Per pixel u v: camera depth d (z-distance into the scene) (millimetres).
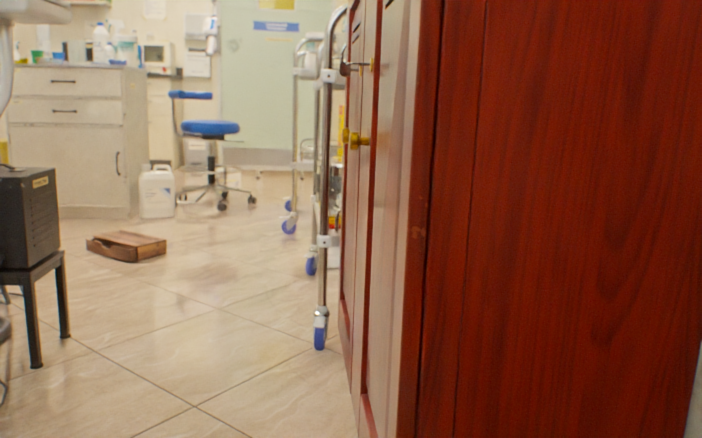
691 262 588
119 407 1165
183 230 2762
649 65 541
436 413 598
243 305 1773
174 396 1219
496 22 520
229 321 1642
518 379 598
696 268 590
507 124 541
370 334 838
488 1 516
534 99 538
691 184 570
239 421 1133
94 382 1263
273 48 4068
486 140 542
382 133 751
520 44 526
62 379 1268
